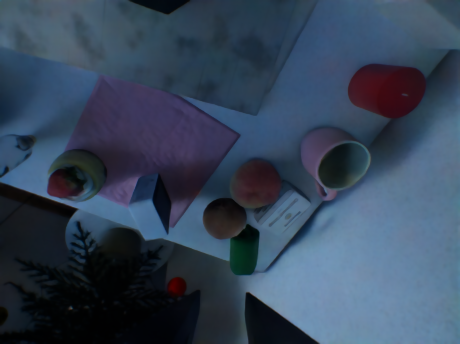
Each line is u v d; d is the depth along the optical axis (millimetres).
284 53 373
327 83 400
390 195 406
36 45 319
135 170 426
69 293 612
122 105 378
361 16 363
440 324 289
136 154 414
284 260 559
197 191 458
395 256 360
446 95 396
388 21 370
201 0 318
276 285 547
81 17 312
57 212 1224
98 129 389
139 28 324
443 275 305
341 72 395
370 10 361
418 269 329
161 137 407
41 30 313
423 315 305
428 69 409
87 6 308
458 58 405
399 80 334
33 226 1113
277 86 393
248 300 106
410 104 351
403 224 369
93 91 365
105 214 457
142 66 344
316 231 513
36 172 408
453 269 299
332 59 385
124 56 336
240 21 334
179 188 451
